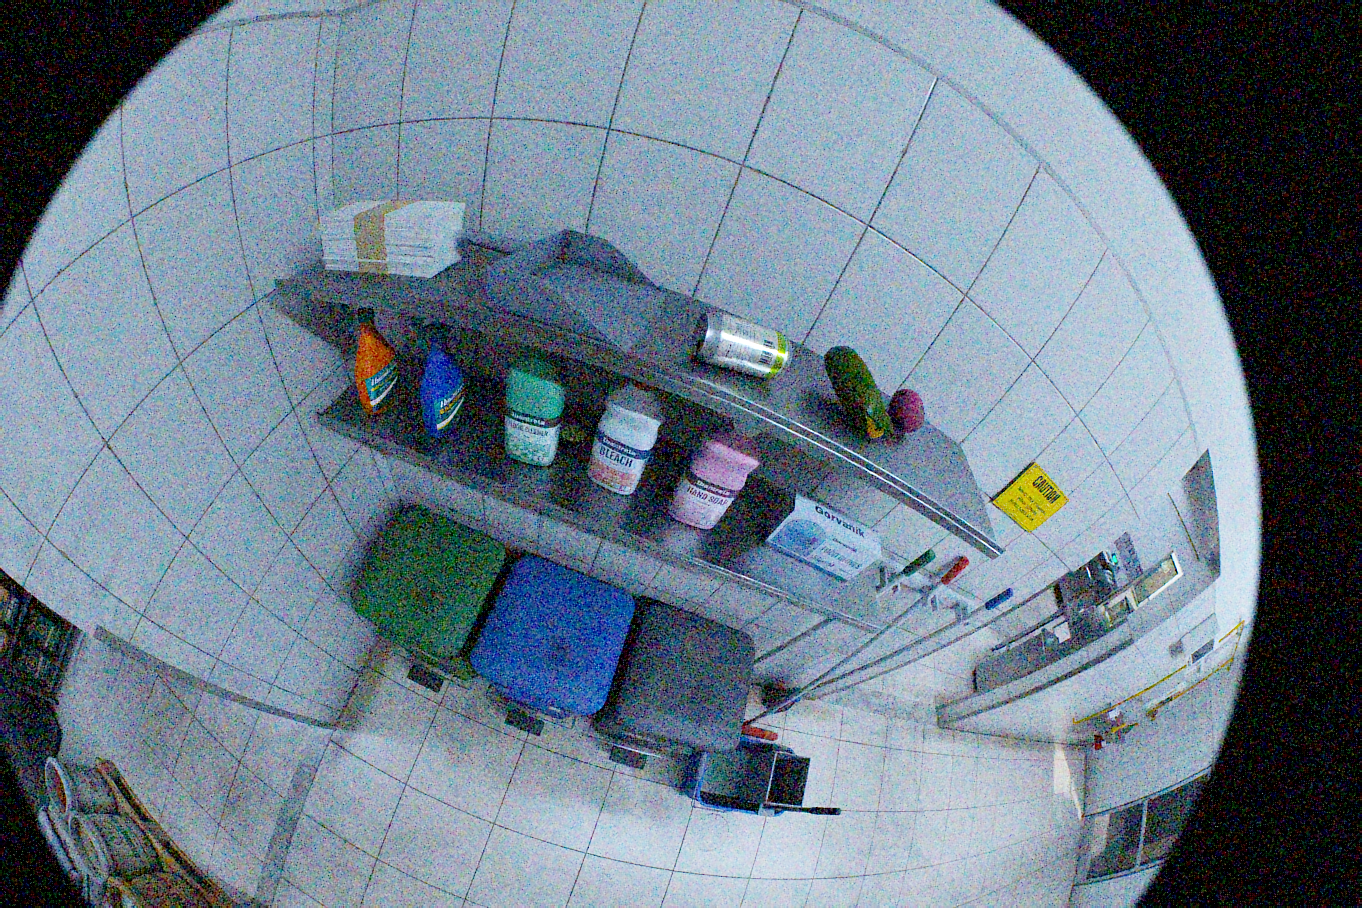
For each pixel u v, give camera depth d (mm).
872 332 513
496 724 1523
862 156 304
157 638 426
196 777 887
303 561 948
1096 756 1600
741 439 558
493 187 491
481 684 1604
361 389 651
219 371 470
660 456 806
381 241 419
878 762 1688
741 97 297
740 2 161
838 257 444
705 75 281
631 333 459
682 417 788
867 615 701
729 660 1195
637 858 1298
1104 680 906
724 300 570
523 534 1342
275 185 357
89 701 668
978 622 959
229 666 675
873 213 366
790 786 1309
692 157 395
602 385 783
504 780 1396
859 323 511
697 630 1234
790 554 733
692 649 1193
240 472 621
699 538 714
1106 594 2355
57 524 164
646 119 360
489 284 409
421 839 1160
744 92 289
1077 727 1481
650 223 499
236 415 558
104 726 674
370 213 386
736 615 1352
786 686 1790
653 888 1222
